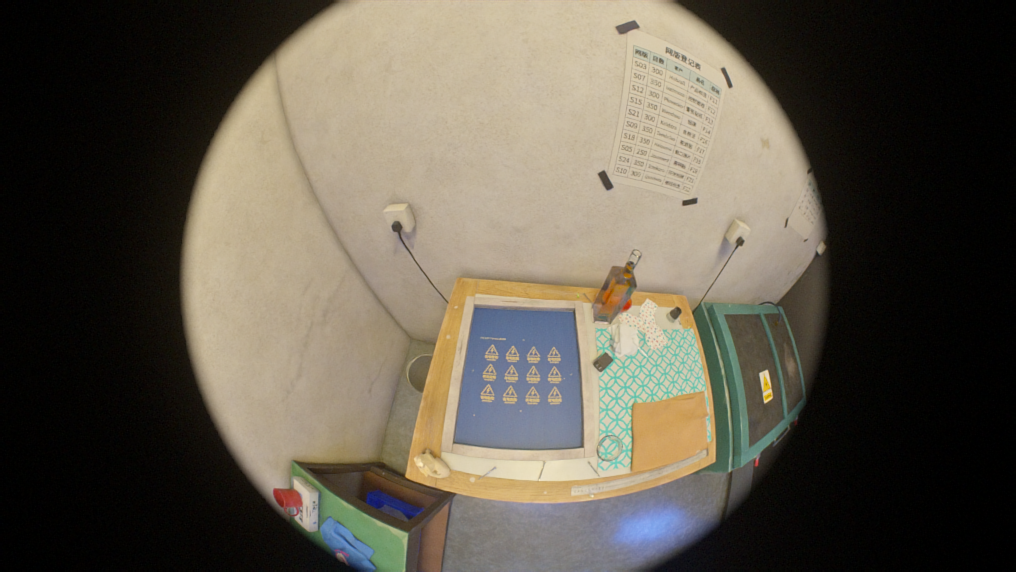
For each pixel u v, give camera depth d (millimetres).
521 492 358
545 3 160
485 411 512
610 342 613
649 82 256
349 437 738
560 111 372
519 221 633
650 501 654
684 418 406
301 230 556
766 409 278
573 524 665
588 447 412
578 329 641
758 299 697
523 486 370
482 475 393
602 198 529
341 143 437
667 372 533
